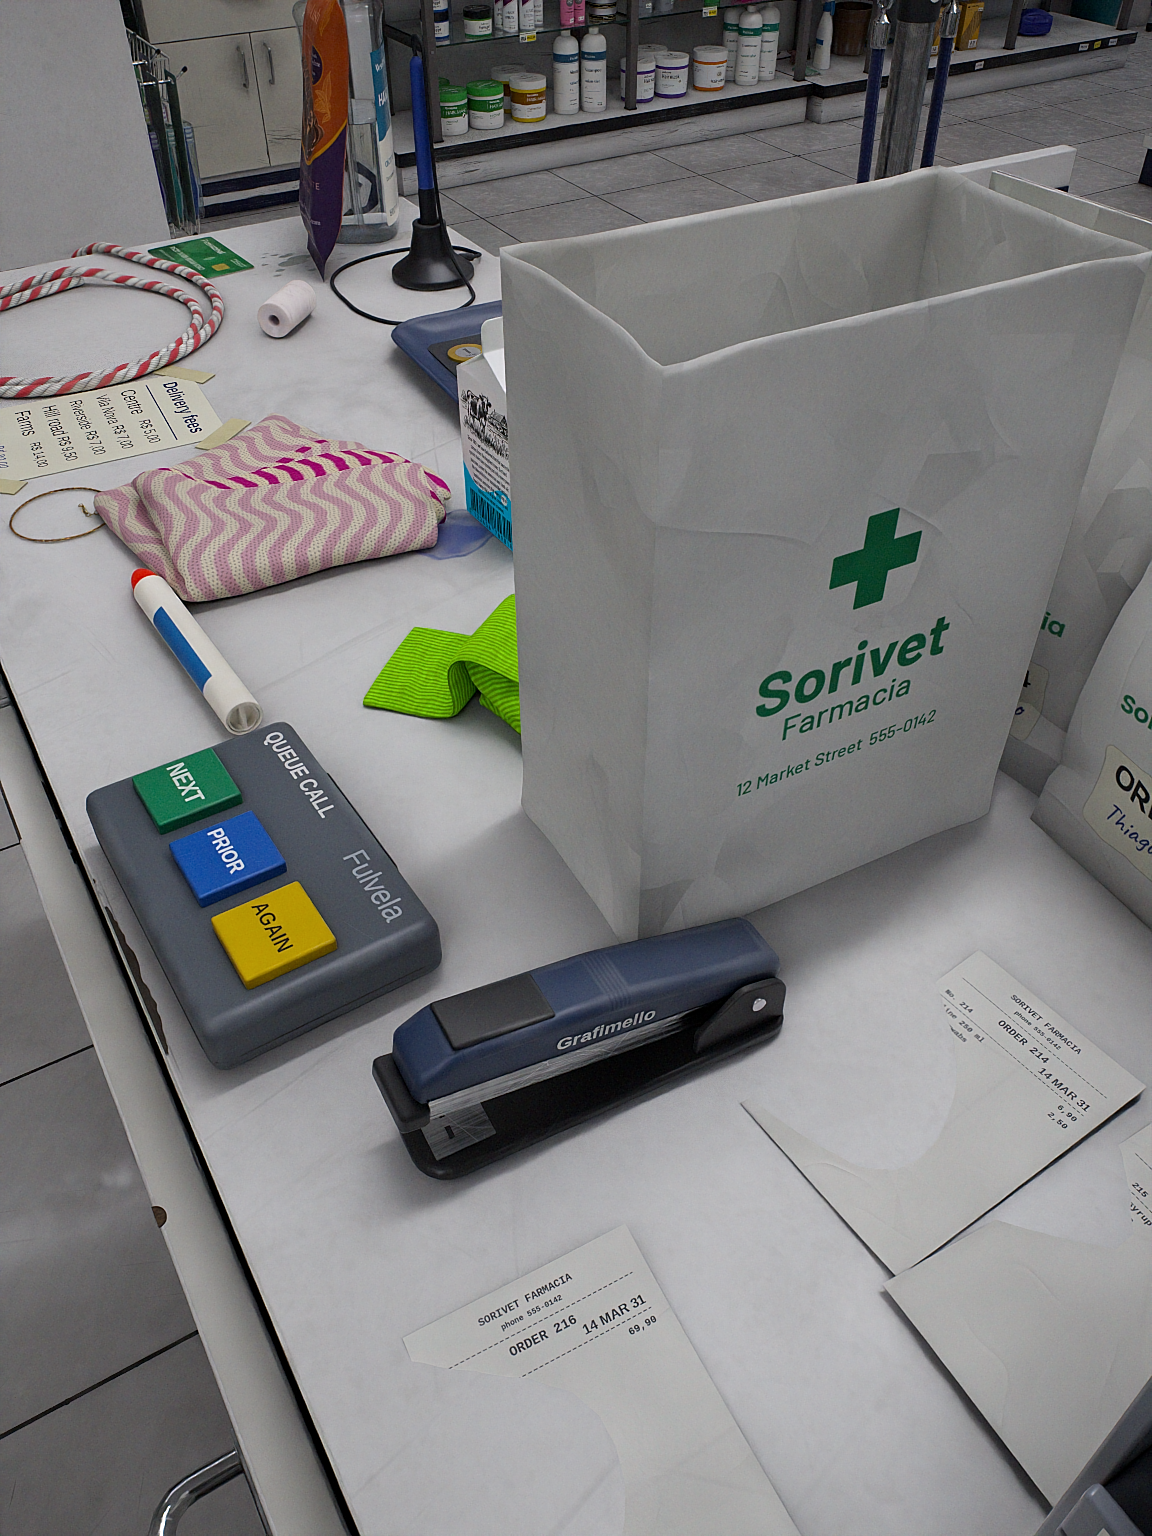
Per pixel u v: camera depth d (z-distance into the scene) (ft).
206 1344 1.185
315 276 3.067
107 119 5.636
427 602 1.998
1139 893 1.471
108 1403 3.949
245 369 2.663
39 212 5.710
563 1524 1.007
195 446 2.394
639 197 12.851
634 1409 1.072
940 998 1.401
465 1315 1.131
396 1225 1.200
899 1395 1.080
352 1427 1.063
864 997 1.403
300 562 2.008
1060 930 1.475
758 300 1.324
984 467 1.227
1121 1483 0.553
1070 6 17.906
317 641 1.919
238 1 11.392
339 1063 1.340
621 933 1.451
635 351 1.002
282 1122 1.286
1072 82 16.277
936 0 6.356
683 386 0.981
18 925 5.452
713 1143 1.265
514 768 1.696
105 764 1.707
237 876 1.400
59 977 5.234
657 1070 1.304
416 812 1.632
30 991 5.180
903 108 6.688
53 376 2.642
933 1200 1.214
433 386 2.596
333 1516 1.072
